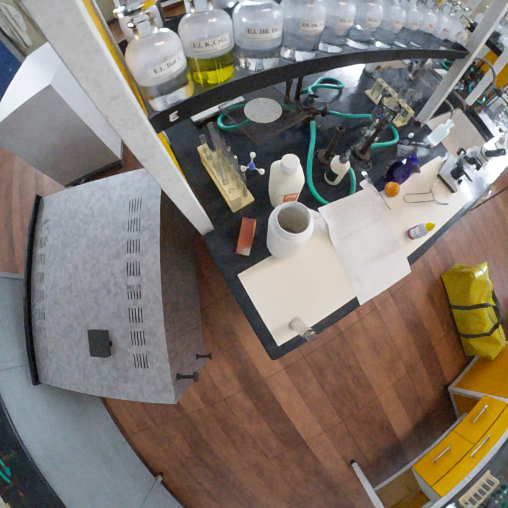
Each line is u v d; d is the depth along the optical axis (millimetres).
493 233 1433
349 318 1307
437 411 1134
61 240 774
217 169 540
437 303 1316
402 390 1192
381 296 1333
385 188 581
